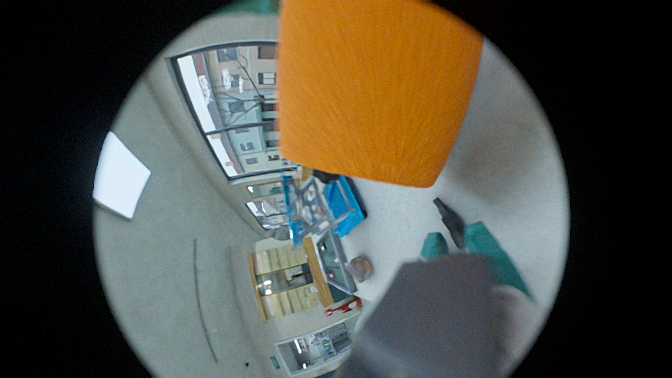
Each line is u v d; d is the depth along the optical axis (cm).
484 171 5.6
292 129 5.2
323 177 16.4
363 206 25.1
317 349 353.2
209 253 143.1
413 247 15.1
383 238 21.1
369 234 25.0
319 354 343.1
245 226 348.9
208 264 132.9
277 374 124.4
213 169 153.4
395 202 17.0
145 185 41.2
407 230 15.8
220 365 58.2
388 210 18.7
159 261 51.3
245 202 275.6
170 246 70.0
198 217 131.1
